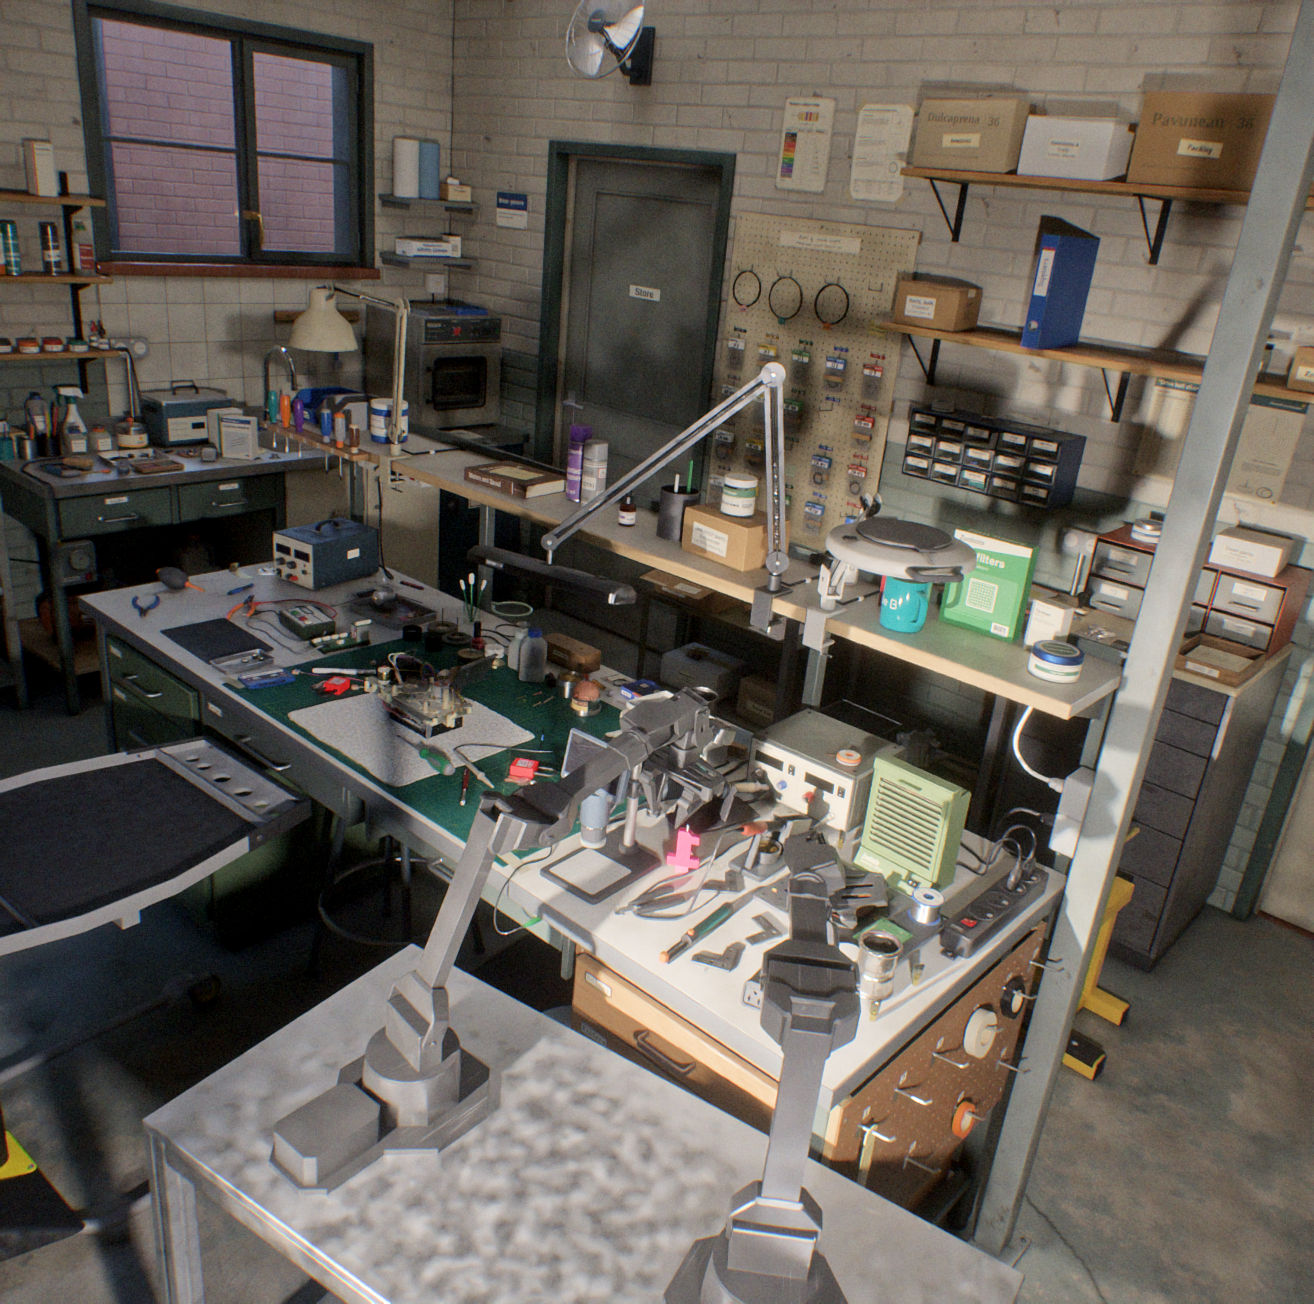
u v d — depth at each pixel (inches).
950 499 152.39
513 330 201.14
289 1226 52.78
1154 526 128.02
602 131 177.61
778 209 159.72
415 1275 51.07
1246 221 62.00
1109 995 119.60
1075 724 124.39
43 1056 96.07
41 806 85.47
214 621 108.78
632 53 165.24
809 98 152.43
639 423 190.92
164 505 158.16
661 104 169.15
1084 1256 90.81
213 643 104.04
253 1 168.40
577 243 190.99
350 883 123.05
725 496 86.93
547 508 97.38
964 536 77.26
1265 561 120.14
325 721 91.53
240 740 96.34
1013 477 138.88
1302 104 59.10
